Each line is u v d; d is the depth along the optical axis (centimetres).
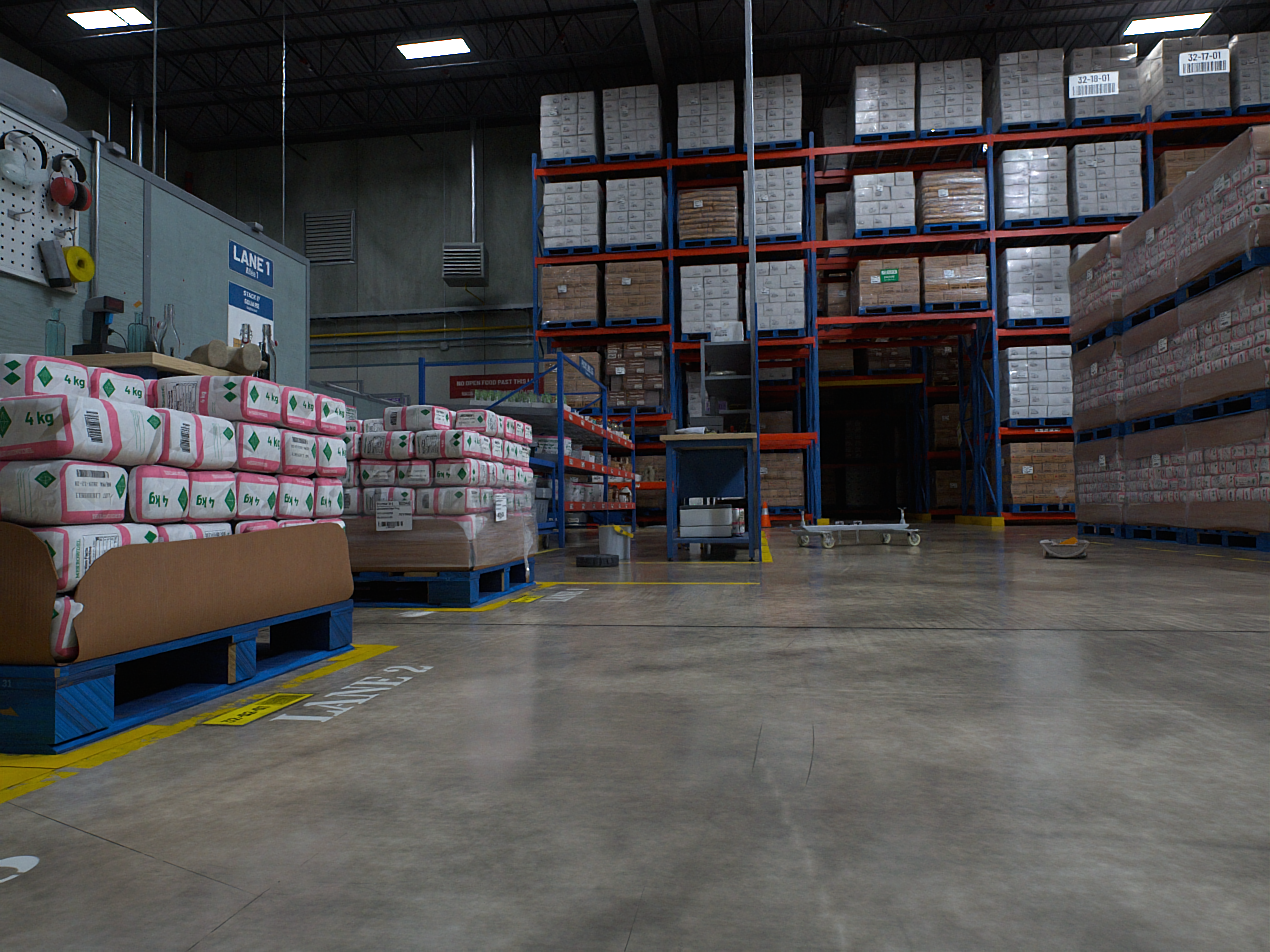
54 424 140.6
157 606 157.3
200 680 182.8
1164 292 772.7
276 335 423.9
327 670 204.6
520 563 402.7
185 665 183.4
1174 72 1343.0
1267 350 615.5
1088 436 964.7
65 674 138.3
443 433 335.2
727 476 693.0
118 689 185.5
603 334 1484.5
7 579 138.2
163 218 344.0
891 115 1409.6
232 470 196.3
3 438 142.3
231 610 179.4
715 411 670.4
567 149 1493.7
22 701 137.2
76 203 291.0
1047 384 1359.8
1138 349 825.6
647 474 1491.7
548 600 351.3
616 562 550.2
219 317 378.9
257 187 1864.6
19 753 136.8
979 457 1476.2
